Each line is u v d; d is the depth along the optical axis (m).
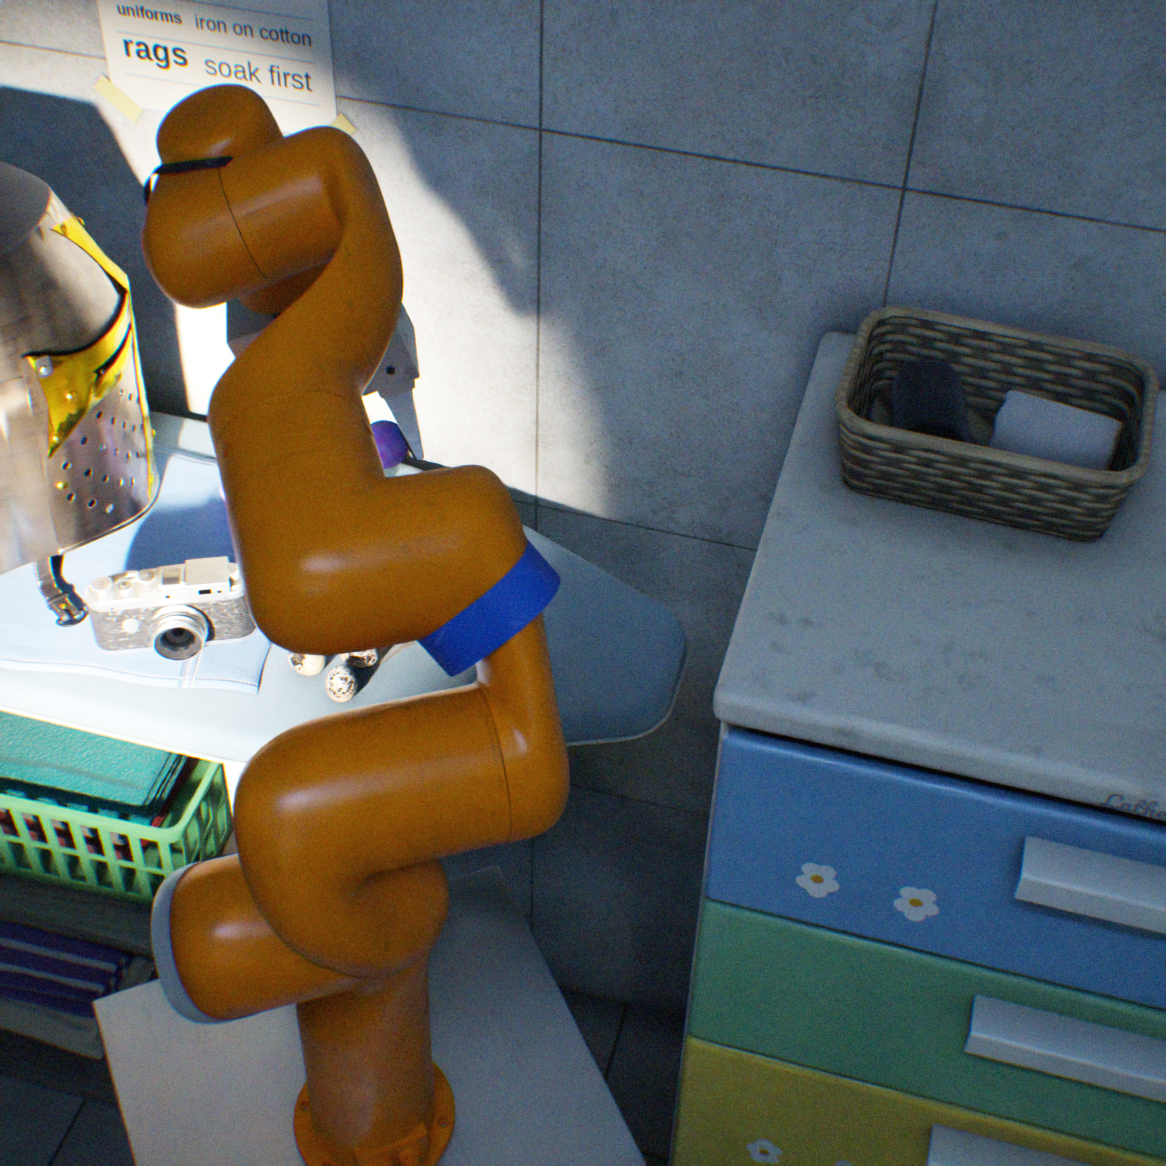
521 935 1.455
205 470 1.610
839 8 1.251
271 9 1.378
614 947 2.095
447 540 0.830
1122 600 1.179
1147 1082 1.180
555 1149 1.310
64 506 1.436
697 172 1.370
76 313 1.363
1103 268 1.328
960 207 1.328
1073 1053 1.189
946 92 1.270
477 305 1.516
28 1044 1.943
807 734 1.102
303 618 0.823
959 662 1.129
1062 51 1.227
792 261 1.400
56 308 1.345
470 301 1.516
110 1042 1.367
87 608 1.469
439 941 1.448
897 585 1.183
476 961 1.434
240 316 1.138
